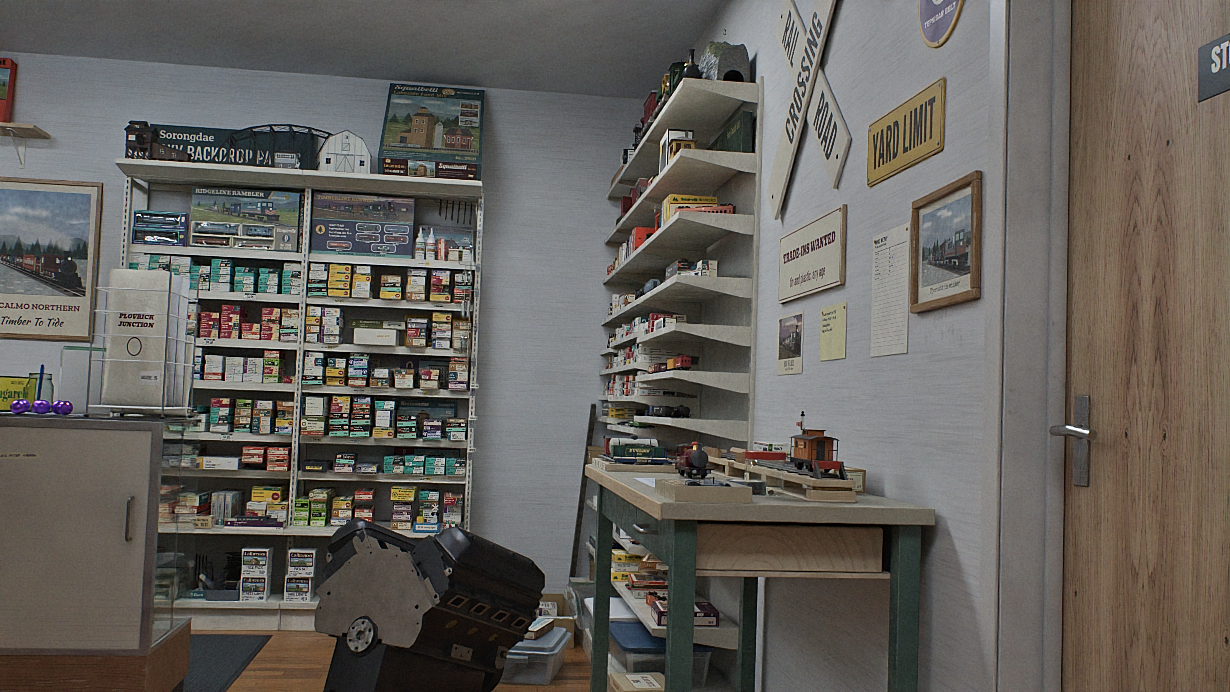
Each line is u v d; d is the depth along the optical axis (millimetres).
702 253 4424
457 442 5247
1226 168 1533
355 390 5194
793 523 2655
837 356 2784
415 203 5529
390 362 5492
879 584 2445
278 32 4891
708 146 4436
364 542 3587
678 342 4392
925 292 2253
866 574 2187
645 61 5111
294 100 5489
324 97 5510
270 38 4977
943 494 2139
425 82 5576
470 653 3633
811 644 2896
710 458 3133
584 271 5647
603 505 3239
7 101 5222
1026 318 1926
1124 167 1775
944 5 2219
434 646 3498
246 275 5156
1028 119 1944
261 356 5408
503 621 3659
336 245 5221
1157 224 1683
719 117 4050
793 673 3039
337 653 3428
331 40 4974
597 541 3268
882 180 2529
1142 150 1729
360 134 5525
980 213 2025
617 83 5473
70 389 3562
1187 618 1573
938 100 2228
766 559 2167
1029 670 1896
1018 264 1929
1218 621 1509
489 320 5569
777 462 2723
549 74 5365
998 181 1952
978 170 2032
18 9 4716
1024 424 1916
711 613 3563
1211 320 1550
